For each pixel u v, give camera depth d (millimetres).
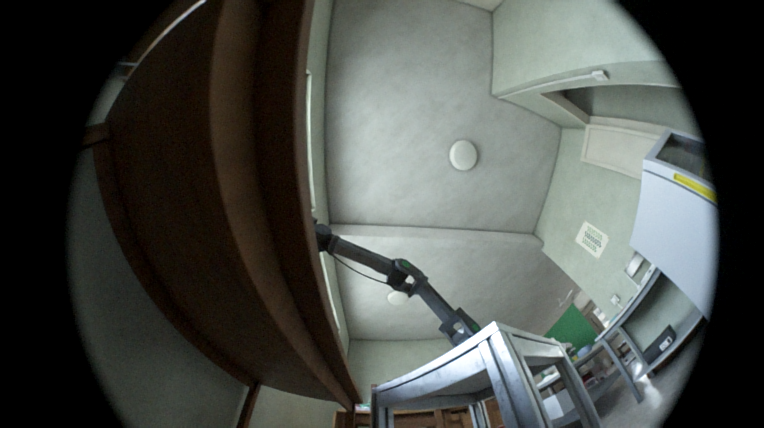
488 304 3166
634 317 581
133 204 106
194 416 183
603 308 992
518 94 1149
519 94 1141
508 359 155
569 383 213
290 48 73
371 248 2391
